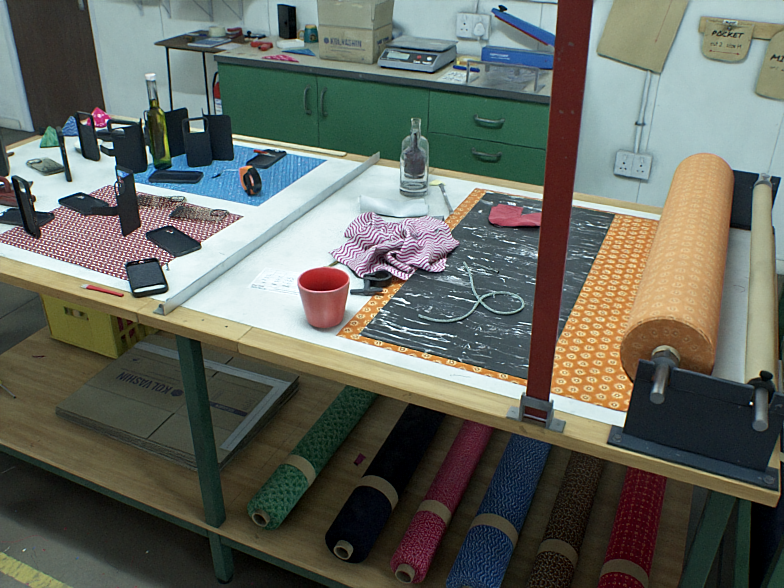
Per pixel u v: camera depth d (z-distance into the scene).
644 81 3.536
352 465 2.126
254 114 3.830
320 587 2.026
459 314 1.571
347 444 2.203
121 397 2.309
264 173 2.281
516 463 1.974
